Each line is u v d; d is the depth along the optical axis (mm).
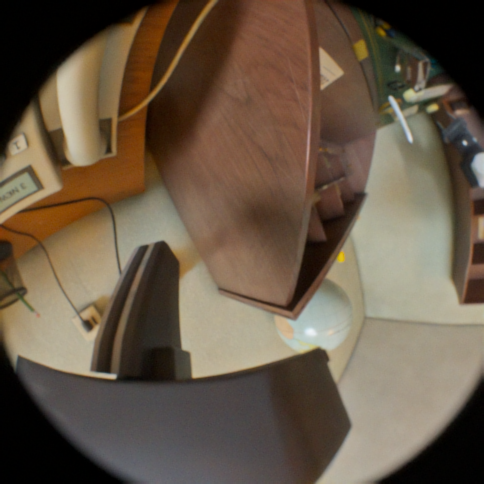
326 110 255
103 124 85
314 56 51
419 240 778
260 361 494
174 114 173
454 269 581
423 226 722
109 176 185
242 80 87
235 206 183
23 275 125
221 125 130
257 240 185
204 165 186
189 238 395
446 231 592
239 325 460
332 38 66
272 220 151
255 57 68
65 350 166
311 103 71
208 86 110
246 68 78
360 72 126
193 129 163
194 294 388
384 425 439
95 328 215
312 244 393
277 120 93
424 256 780
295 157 101
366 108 268
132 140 151
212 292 420
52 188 72
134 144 160
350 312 347
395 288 1063
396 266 995
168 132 211
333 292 362
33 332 119
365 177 681
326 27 51
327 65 114
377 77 134
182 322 358
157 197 349
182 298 367
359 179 711
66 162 83
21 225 88
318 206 557
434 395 358
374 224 1015
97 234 255
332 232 411
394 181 763
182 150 207
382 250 1046
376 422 495
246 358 460
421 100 198
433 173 534
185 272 380
